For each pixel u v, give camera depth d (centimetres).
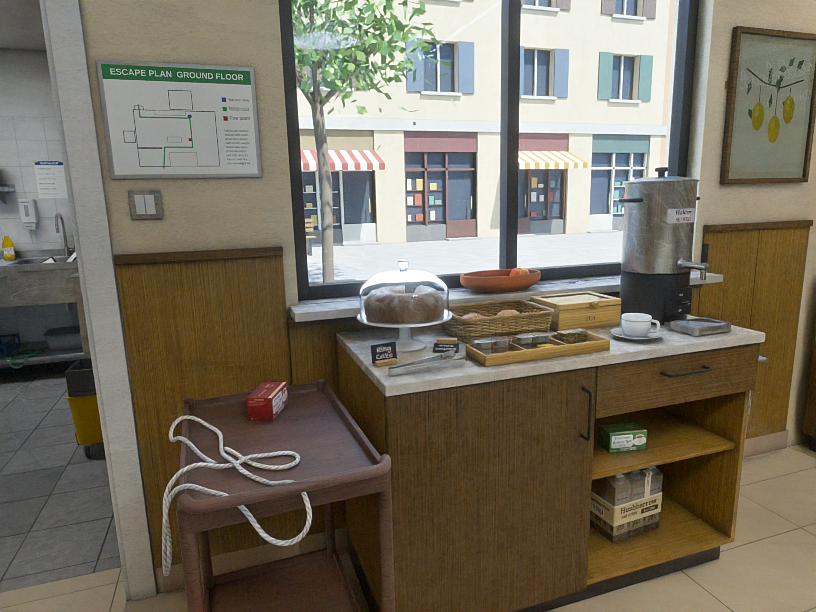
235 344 176.5
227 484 113.9
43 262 413.8
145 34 154.0
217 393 177.4
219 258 169.0
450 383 136.4
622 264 191.0
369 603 173.1
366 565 172.4
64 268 399.4
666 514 201.2
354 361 162.7
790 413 273.5
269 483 112.2
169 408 173.3
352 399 170.4
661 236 177.5
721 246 237.3
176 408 174.0
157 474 175.7
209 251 167.7
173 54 157.2
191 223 166.7
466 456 143.1
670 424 197.7
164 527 107.8
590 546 184.0
